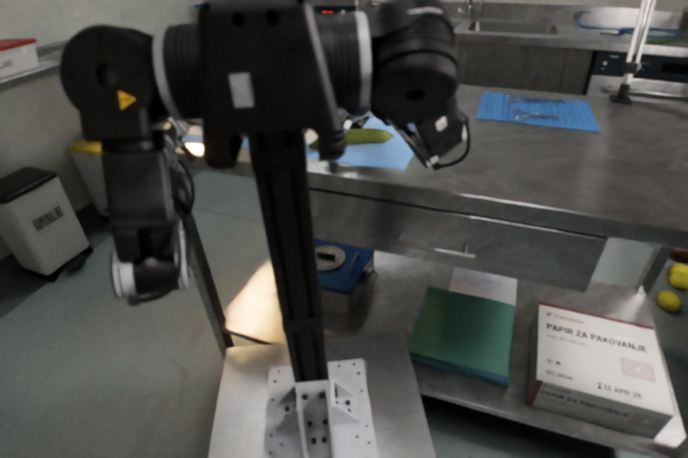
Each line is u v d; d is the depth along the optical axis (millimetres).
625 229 635
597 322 1148
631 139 889
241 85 370
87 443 1240
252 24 341
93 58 362
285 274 562
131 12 2342
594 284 1444
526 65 2097
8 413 1325
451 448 1200
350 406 816
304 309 592
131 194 411
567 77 2055
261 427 803
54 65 1655
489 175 766
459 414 1290
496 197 698
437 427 1258
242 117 388
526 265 743
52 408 1343
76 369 1480
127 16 2322
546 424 1024
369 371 905
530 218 687
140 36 378
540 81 2115
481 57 2159
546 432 1222
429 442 764
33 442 1240
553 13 2383
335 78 388
